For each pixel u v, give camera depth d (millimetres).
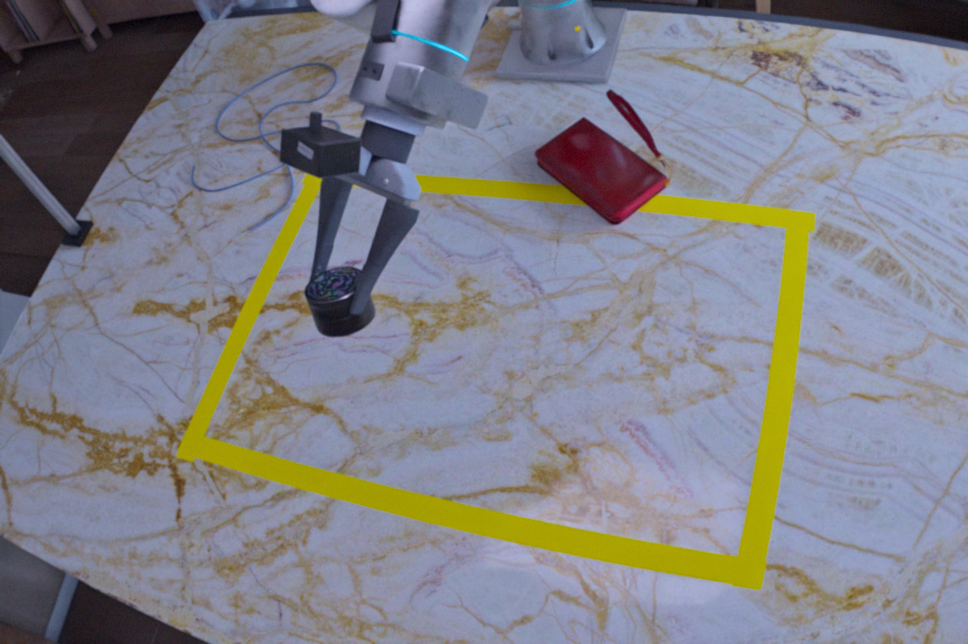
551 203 1223
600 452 996
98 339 1297
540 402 1052
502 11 1512
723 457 954
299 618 960
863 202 1099
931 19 2455
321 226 800
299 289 1245
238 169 1436
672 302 1086
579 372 1062
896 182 1103
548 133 1303
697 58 1328
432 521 996
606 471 981
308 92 1509
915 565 816
